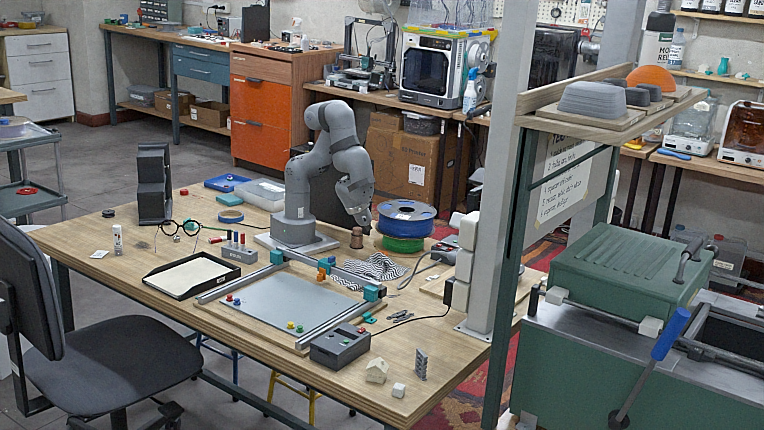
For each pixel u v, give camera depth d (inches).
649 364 53.93
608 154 71.68
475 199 76.19
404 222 90.35
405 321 75.98
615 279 58.21
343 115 82.48
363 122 221.73
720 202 167.10
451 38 171.45
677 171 166.73
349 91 193.31
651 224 155.49
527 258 167.47
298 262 88.45
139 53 260.79
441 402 112.28
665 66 68.02
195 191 110.23
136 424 103.28
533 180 56.66
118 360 84.67
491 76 185.16
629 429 58.19
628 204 157.57
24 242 69.81
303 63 199.05
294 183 89.14
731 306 65.87
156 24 251.38
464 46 174.55
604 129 49.53
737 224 166.18
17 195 135.68
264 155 209.97
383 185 192.65
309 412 100.50
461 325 75.86
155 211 96.64
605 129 49.55
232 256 87.76
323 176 98.69
